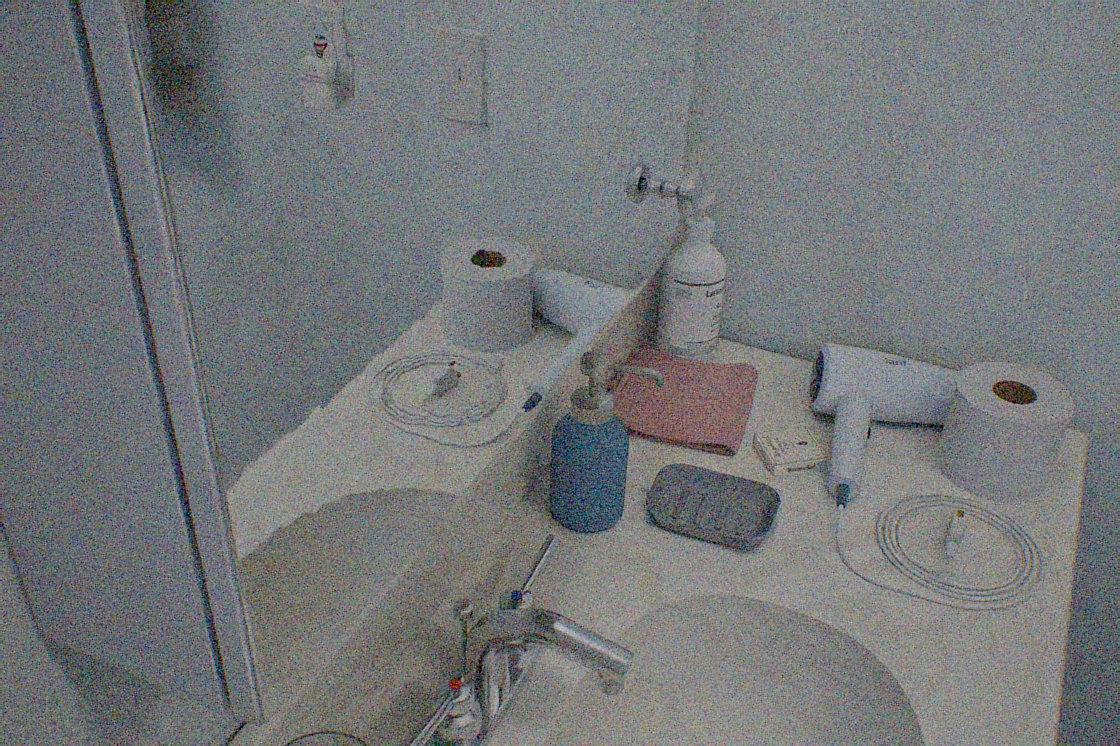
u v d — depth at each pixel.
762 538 1.025
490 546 1.038
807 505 1.101
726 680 1.038
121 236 0.378
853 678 0.972
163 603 0.490
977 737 0.876
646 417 1.196
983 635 0.965
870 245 1.240
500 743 0.856
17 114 0.367
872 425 1.217
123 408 0.427
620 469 1.027
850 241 1.248
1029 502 1.116
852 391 1.176
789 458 1.138
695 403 1.221
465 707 0.822
